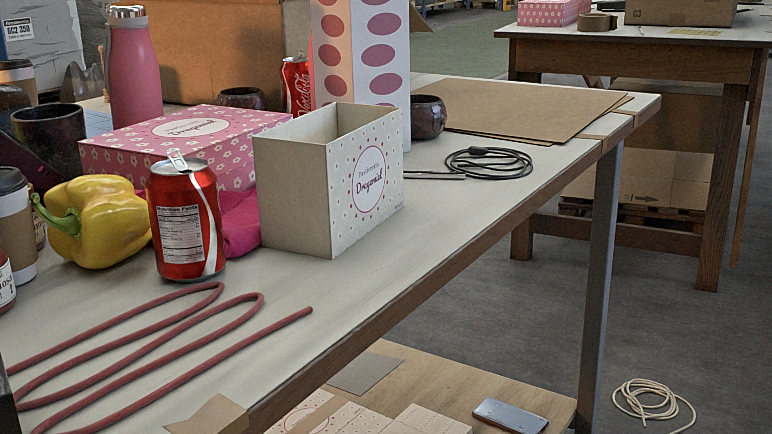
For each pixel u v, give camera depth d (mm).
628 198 2985
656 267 2726
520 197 902
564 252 2869
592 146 1102
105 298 677
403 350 1894
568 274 2689
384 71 1026
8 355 589
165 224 673
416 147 1117
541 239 2993
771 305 2438
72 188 706
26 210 689
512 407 1642
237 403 522
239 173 918
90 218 694
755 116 2520
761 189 3484
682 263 2752
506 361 2162
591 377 1600
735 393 1990
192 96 1400
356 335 620
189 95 1404
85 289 695
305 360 572
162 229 676
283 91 1233
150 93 1034
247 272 722
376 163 801
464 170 974
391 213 854
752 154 2487
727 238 2958
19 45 5203
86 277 720
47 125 955
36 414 515
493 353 2205
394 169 845
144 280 711
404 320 2402
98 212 700
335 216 737
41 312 655
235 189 916
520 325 2355
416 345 2257
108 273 727
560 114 1267
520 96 1406
